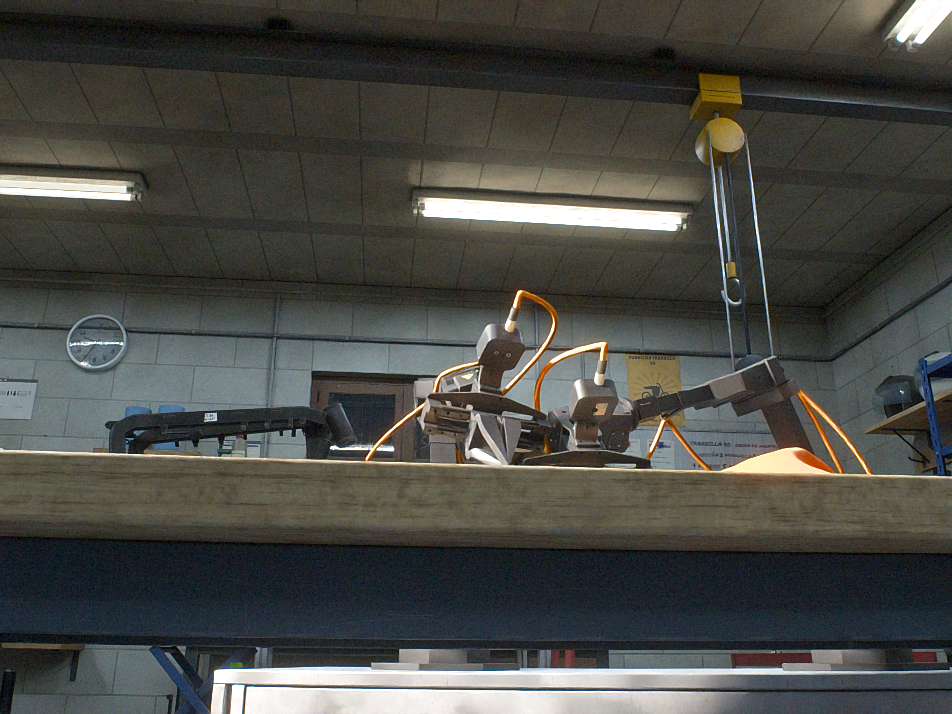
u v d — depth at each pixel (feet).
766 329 15.788
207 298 14.828
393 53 9.036
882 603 1.295
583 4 8.625
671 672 3.360
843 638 1.272
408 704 3.168
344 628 1.201
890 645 2.882
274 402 14.332
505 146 11.056
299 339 14.755
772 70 9.377
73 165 11.502
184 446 13.922
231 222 13.023
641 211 12.343
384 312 15.092
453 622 1.219
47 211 12.702
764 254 13.950
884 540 1.186
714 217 12.794
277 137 10.881
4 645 11.681
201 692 6.508
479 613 1.227
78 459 1.087
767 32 8.981
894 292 13.801
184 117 10.474
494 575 1.248
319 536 1.163
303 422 7.445
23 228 13.211
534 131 10.735
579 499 1.139
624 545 1.238
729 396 3.737
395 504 1.111
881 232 13.190
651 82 9.269
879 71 9.553
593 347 3.025
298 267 14.523
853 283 14.998
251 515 1.087
